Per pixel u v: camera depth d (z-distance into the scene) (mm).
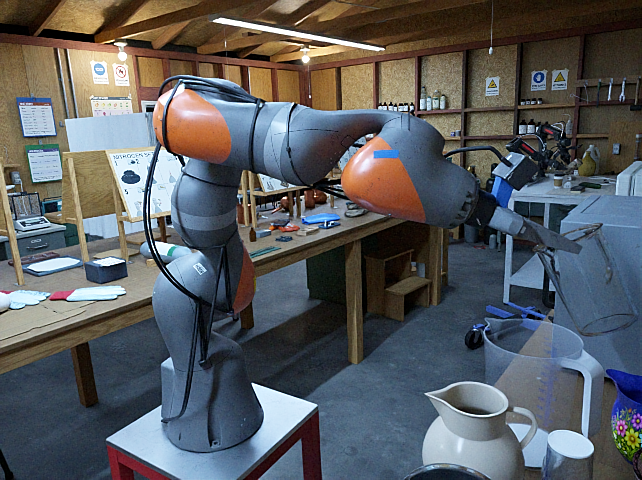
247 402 1165
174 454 1102
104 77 4638
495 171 778
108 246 2502
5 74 3983
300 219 3003
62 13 4103
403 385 2700
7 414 2583
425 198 717
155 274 1974
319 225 2739
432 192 715
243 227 2835
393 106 6290
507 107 5343
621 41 4658
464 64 5531
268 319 3709
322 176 834
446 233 4176
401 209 728
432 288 3826
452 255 5238
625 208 1081
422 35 5120
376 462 2098
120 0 4143
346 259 2834
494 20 4653
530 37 5055
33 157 4194
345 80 6654
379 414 2442
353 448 2195
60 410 2599
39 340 1437
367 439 2253
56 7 3827
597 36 4768
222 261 1020
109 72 4672
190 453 1103
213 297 1038
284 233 2629
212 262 1051
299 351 3161
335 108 6853
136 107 4935
